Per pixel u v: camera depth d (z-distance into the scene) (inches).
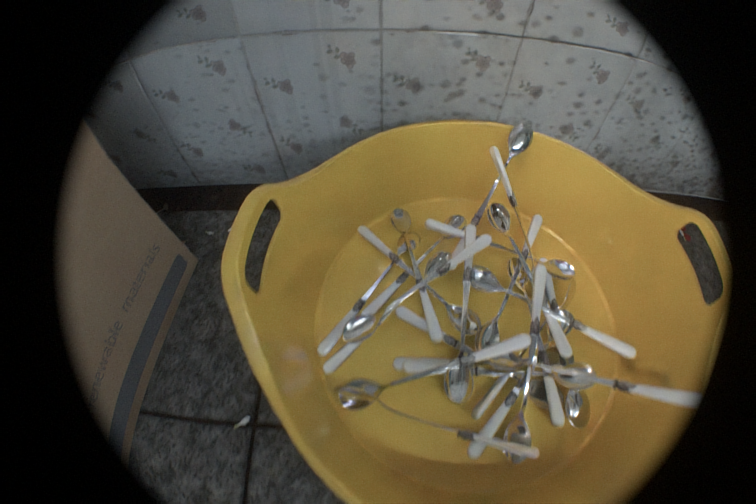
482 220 17.27
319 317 13.96
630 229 12.85
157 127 14.78
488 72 12.98
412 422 11.65
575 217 15.27
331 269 15.32
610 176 12.95
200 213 17.55
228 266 8.21
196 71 12.45
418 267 14.64
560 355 12.99
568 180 14.61
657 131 15.00
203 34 11.10
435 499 9.09
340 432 10.21
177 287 14.11
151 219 12.10
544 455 10.92
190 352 13.06
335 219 14.47
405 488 9.16
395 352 13.15
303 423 7.95
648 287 12.10
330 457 7.65
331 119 15.06
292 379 9.29
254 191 9.79
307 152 16.81
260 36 11.46
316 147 16.53
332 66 12.74
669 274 11.10
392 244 16.26
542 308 12.87
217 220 17.25
